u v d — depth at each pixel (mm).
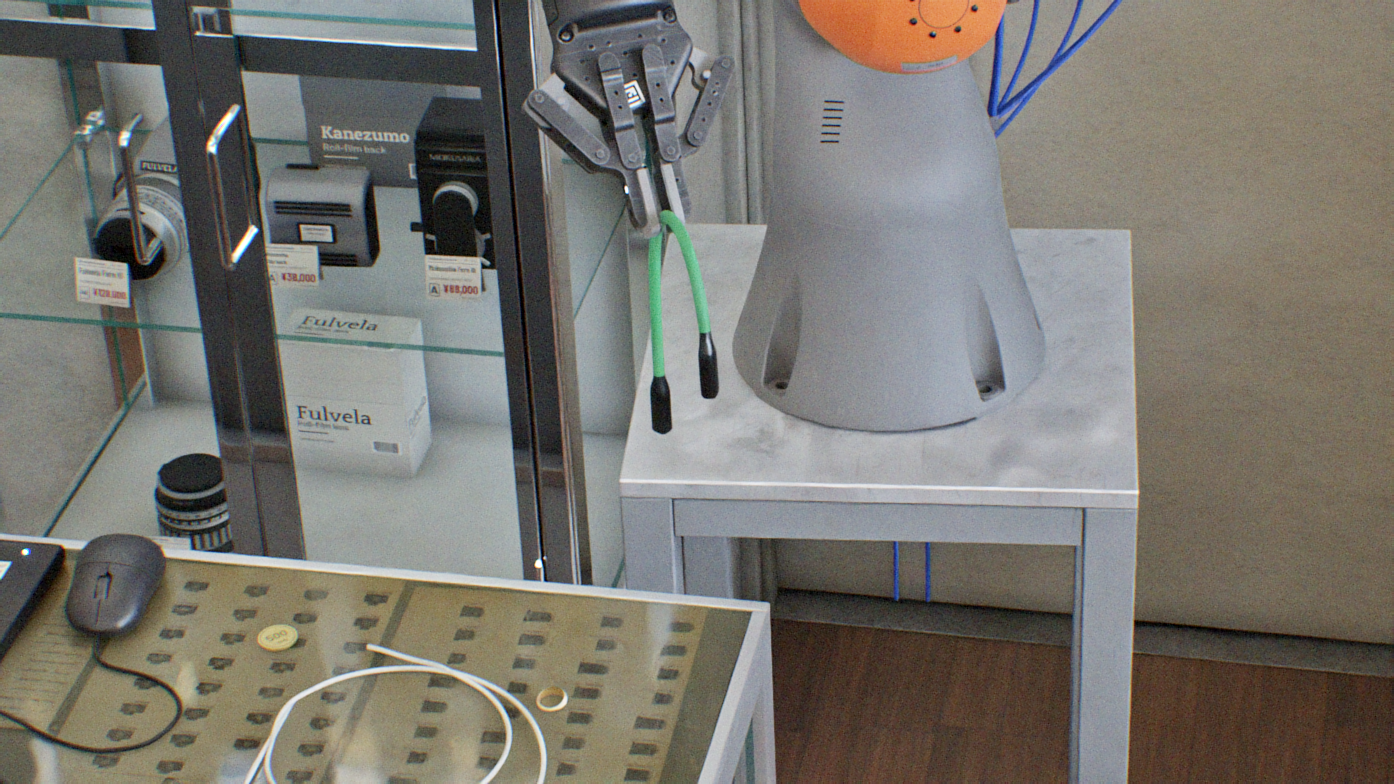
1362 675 3572
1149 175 3339
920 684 3583
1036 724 3518
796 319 2430
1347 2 3191
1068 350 2501
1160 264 3394
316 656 2169
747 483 2366
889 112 2361
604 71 1867
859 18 2227
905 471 2370
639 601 2208
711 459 2392
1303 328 3403
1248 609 3615
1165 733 3498
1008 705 3547
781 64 2393
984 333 2427
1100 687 2440
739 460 2390
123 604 2185
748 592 3666
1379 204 3306
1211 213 3349
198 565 2261
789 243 2406
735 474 2375
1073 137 3332
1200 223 3358
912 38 2224
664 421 1978
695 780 2046
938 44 2232
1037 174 3364
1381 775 3430
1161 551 3595
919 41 2226
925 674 3598
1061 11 3257
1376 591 3568
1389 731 3490
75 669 2167
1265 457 3500
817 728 3525
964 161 2365
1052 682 3578
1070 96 3307
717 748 2069
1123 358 2489
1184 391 3474
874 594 3708
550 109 1864
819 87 2370
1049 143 3341
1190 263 3387
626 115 1868
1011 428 2413
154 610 2219
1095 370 2476
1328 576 3569
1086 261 2613
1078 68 3288
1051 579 3646
